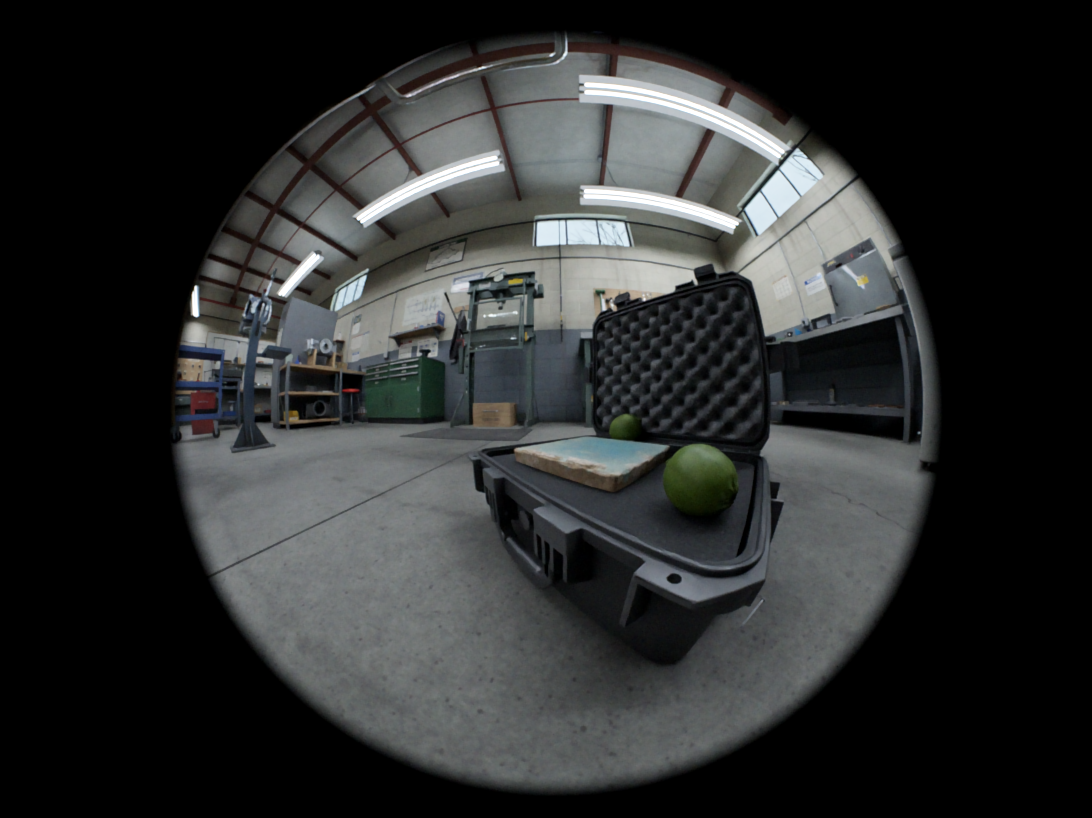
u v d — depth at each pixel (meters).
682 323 0.353
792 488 0.293
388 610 0.110
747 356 0.262
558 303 2.624
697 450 0.138
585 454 0.294
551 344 2.655
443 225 2.686
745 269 1.924
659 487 0.209
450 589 0.170
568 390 2.665
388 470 0.559
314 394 1.523
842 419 0.808
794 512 0.210
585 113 0.816
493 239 2.639
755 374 0.250
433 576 0.185
